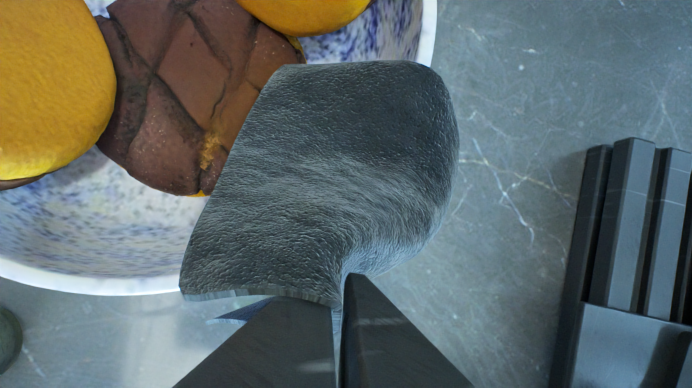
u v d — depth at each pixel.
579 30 0.326
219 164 0.237
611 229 0.280
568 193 0.316
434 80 0.190
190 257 0.105
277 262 0.100
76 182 0.254
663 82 0.333
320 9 0.210
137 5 0.235
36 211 0.225
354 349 0.087
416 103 0.188
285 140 0.171
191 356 0.273
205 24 0.234
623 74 0.329
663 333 0.268
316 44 0.284
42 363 0.261
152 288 0.172
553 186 0.315
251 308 0.202
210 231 0.113
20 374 0.258
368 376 0.078
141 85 0.230
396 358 0.084
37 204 0.230
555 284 0.310
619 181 0.282
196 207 0.264
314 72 0.197
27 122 0.168
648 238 0.284
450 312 0.298
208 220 0.118
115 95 0.215
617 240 0.275
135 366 0.268
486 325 0.301
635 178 0.279
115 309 0.268
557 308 0.309
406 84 0.188
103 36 0.231
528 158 0.313
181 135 0.230
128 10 0.234
